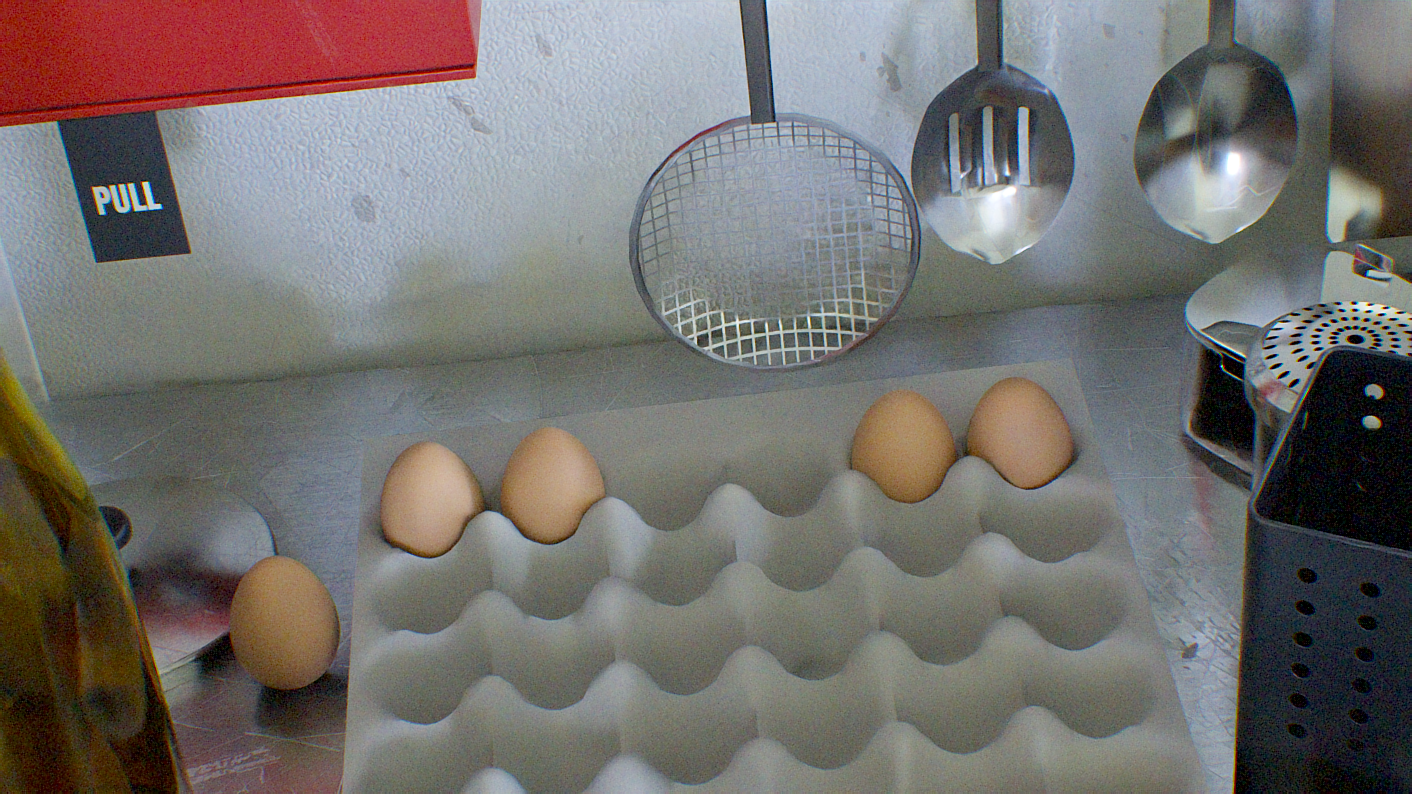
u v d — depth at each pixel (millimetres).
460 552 1014
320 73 1003
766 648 970
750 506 1006
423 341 1191
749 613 965
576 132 1126
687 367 1152
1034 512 1017
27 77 1001
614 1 1088
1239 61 1007
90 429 1160
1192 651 971
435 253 1162
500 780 891
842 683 937
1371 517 949
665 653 979
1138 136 1021
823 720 941
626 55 1104
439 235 1156
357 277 1169
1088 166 1142
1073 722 938
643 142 1130
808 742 940
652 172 1139
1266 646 828
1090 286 1181
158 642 1016
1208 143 1039
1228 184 1043
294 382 1173
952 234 1046
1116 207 1156
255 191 1140
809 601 978
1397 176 1056
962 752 932
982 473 1003
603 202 1148
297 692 1003
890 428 1007
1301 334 981
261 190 1140
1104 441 1079
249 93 1008
